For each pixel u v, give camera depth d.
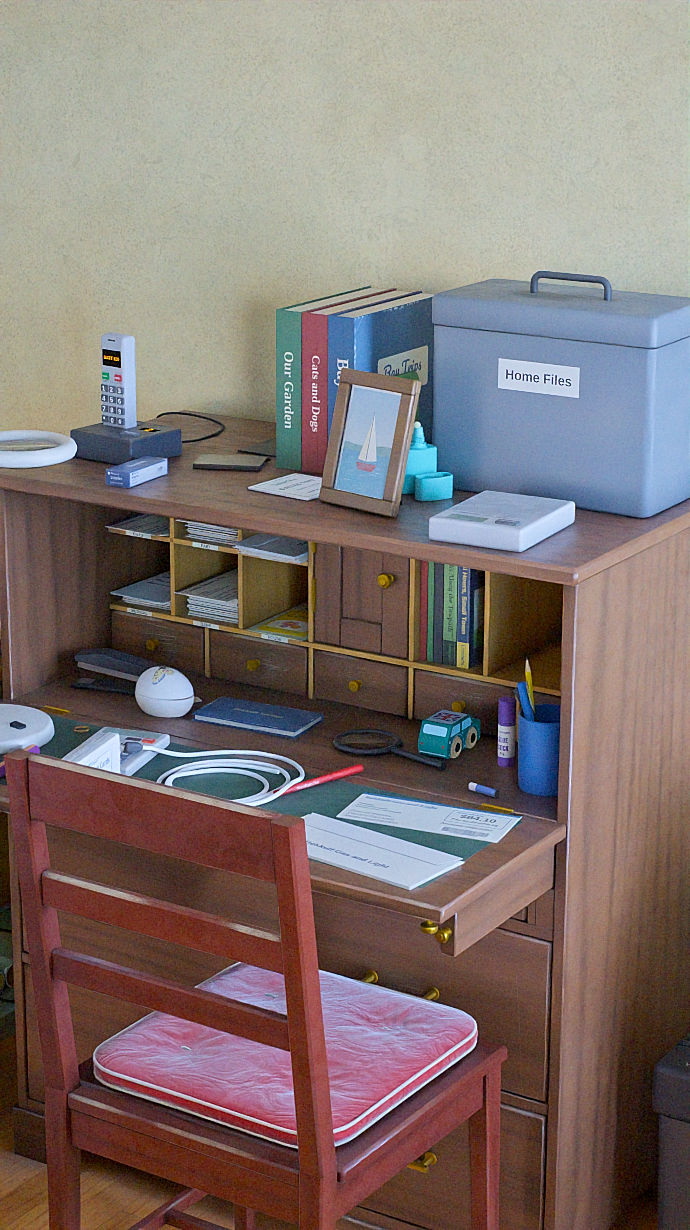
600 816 3.156
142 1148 2.950
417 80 3.513
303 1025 2.716
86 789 2.794
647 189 3.364
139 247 3.849
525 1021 3.186
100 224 3.879
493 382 3.255
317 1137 2.768
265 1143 2.875
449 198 3.532
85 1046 3.624
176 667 3.658
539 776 3.160
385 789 3.190
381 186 3.588
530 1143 3.230
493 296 3.255
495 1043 3.111
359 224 3.624
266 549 3.491
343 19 3.553
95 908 2.854
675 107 3.312
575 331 3.169
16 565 3.494
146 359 3.896
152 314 3.868
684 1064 3.284
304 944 2.680
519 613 3.420
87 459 3.499
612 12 3.328
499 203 3.491
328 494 3.246
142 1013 3.546
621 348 3.142
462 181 3.514
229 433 3.668
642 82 3.329
